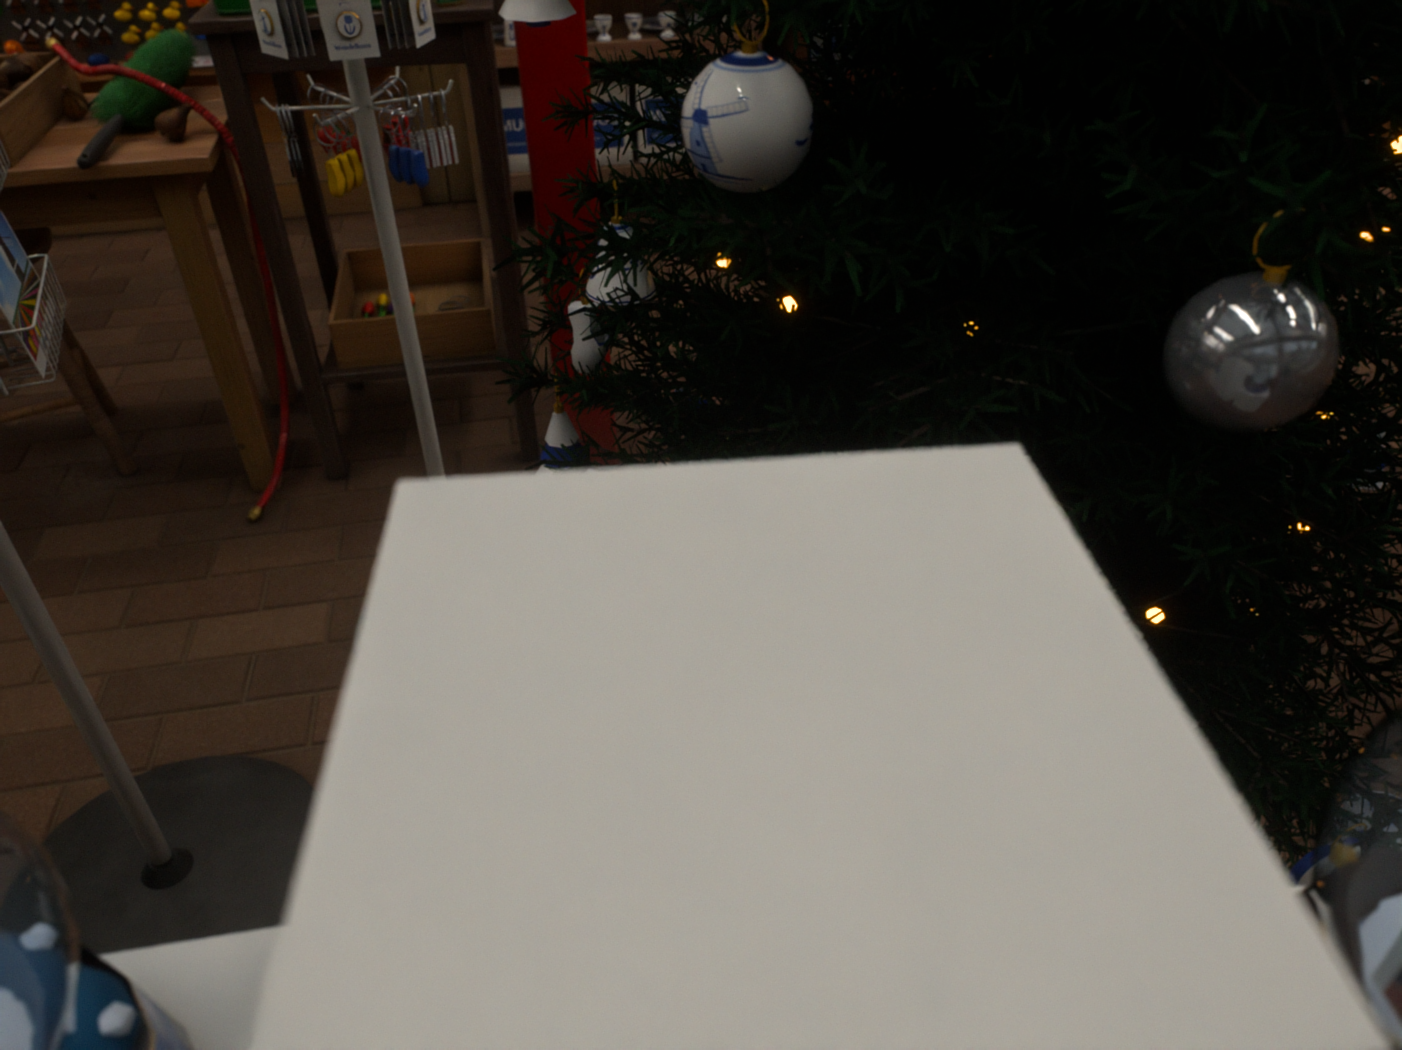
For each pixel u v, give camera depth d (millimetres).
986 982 125
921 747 155
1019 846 141
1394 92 376
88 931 1209
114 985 247
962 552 192
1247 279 375
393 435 2108
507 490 209
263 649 1611
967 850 140
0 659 1601
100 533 1856
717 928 131
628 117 657
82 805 1377
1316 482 477
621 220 579
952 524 199
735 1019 122
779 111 439
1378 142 520
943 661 169
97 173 1552
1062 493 588
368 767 153
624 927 132
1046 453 604
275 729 1480
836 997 124
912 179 600
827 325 670
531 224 3037
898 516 201
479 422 2146
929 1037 120
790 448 532
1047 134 435
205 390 2267
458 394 2239
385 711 162
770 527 199
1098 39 521
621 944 130
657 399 700
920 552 192
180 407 2208
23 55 1727
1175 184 409
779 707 161
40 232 1813
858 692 164
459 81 2985
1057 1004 123
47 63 1802
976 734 157
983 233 421
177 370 2341
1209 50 406
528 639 174
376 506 1912
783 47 2900
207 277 1703
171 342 2453
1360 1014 122
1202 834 142
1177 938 130
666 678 167
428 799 148
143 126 1641
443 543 196
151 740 1466
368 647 173
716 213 432
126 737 1471
